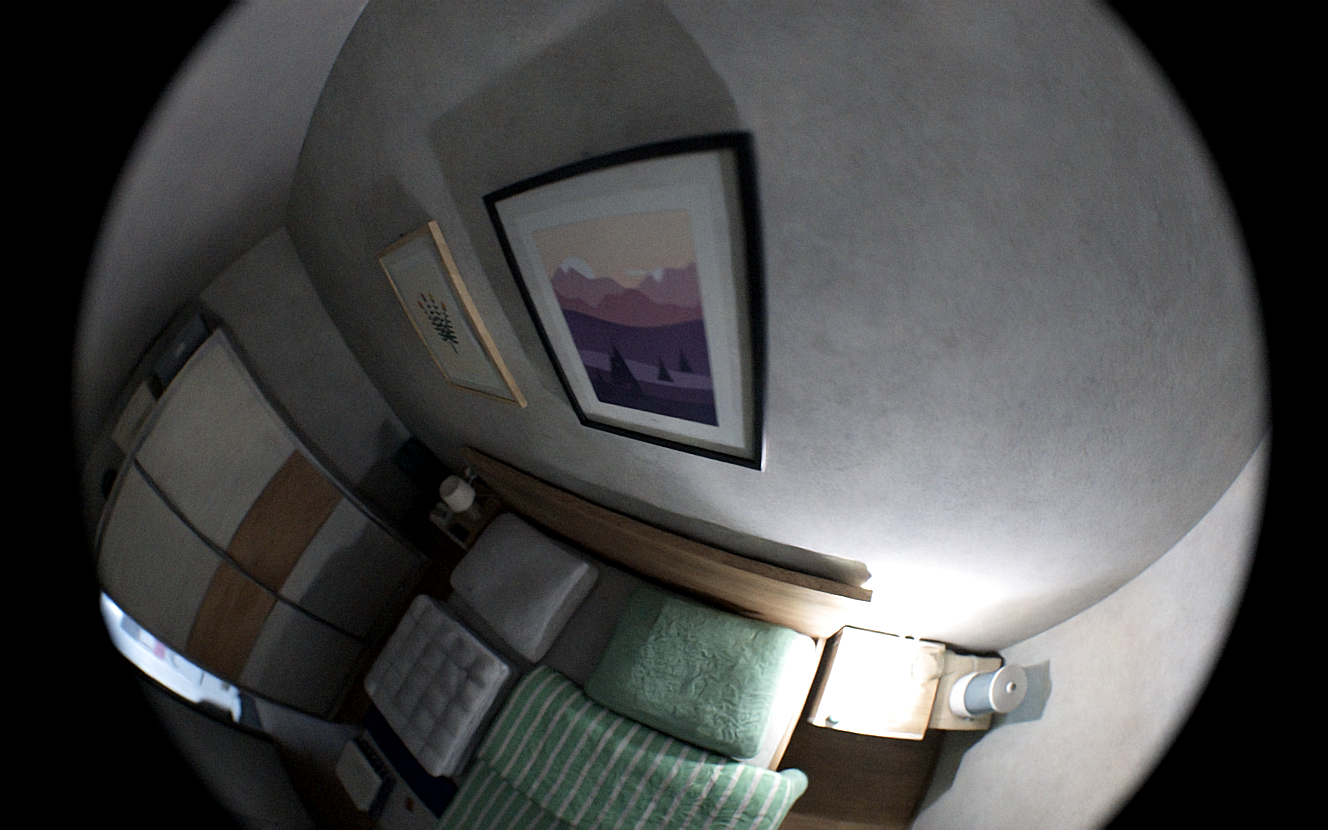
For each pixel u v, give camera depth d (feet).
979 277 0.779
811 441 1.657
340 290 3.507
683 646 3.119
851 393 1.357
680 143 0.883
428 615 3.435
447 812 1.583
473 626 3.890
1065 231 0.481
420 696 2.576
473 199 1.458
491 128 1.107
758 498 2.224
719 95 0.777
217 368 2.089
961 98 0.444
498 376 2.580
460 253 1.810
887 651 2.520
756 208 0.952
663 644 3.168
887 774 2.433
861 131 0.685
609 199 1.153
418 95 1.015
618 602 4.038
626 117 0.933
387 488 7.012
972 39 0.278
